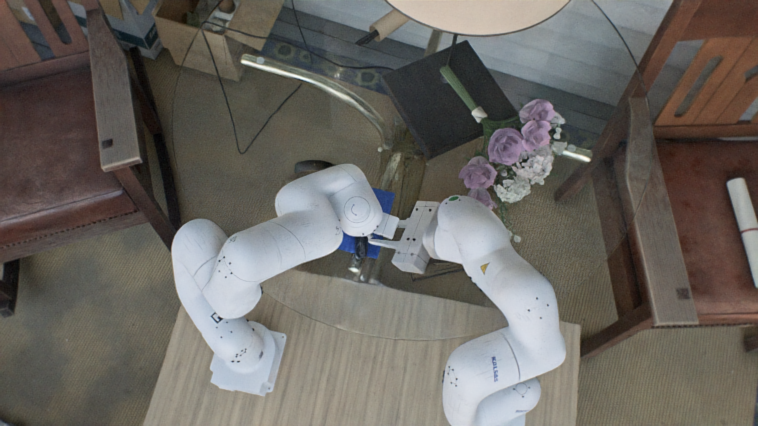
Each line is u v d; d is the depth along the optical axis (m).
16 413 1.839
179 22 2.250
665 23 1.347
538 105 1.138
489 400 1.004
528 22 0.897
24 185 1.606
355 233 0.970
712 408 1.866
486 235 0.911
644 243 1.387
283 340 1.316
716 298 1.505
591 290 2.004
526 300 0.818
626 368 1.909
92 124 1.712
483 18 0.876
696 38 1.381
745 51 1.427
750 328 1.962
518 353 0.841
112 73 1.588
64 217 1.614
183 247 0.906
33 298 1.975
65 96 1.768
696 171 1.635
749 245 1.524
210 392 1.278
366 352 1.313
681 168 1.637
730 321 1.553
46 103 1.754
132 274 2.008
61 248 2.040
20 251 1.692
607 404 1.867
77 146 1.669
